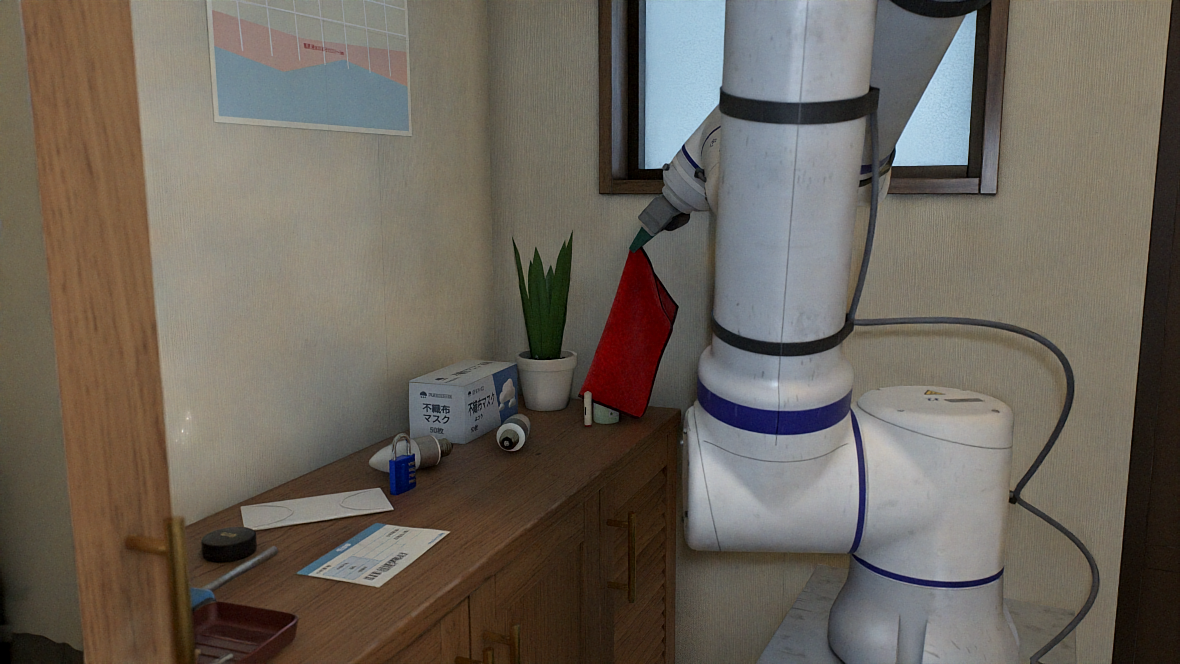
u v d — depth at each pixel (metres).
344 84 1.325
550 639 1.197
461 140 1.633
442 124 1.573
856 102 0.791
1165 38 1.290
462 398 1.403
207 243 1.109
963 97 1.500
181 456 1.091
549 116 1.670
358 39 1.348
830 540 0.948
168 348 1.064
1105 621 1.432
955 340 1.457
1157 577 1.489
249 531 1.017
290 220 1.240
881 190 1.256
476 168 1.686
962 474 0.915
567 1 1.625
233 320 1.155
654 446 1.525
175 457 1.082
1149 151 1.318
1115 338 1.369
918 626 0.946
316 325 1.301
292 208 1.242
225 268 1.138
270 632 0.820
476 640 0.995
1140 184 1.328
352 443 1.392
